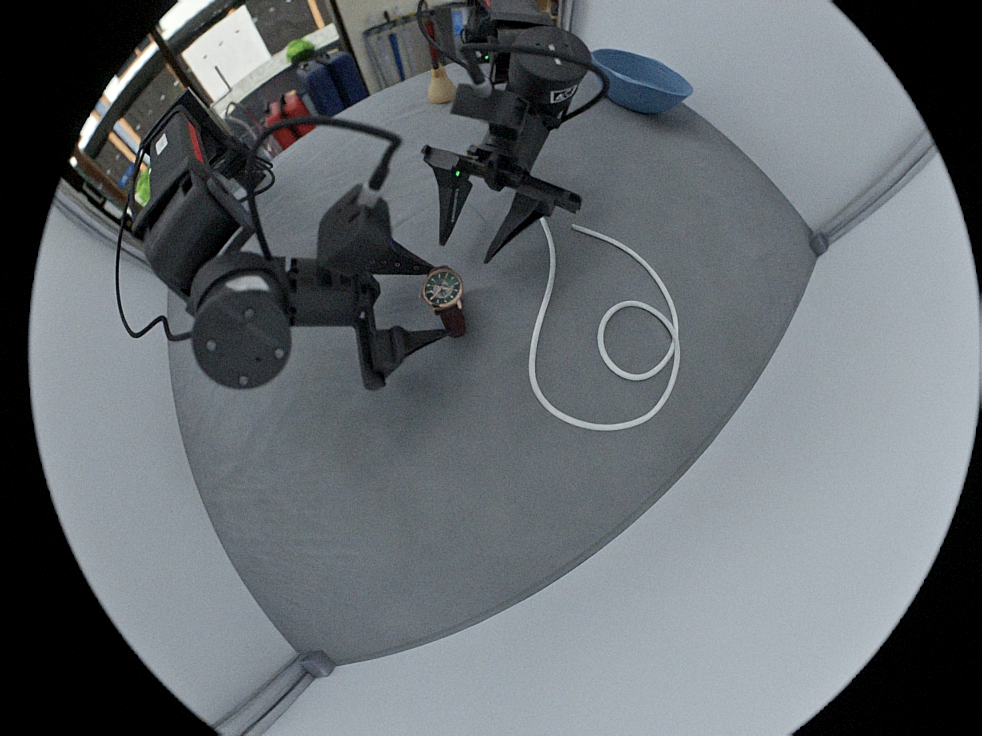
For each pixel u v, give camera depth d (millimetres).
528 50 97
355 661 208
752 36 159
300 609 227
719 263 337
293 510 266
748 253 343
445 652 196
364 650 216
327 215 153
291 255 349
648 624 122
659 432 287
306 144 422
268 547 249
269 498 268
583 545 260
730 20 163
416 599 244
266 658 140
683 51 326
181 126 76
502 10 155
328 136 422
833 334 189
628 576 188
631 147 391
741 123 364
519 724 75
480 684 131
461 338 314
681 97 337
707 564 137
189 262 100
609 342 311
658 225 350
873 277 141
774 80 208
